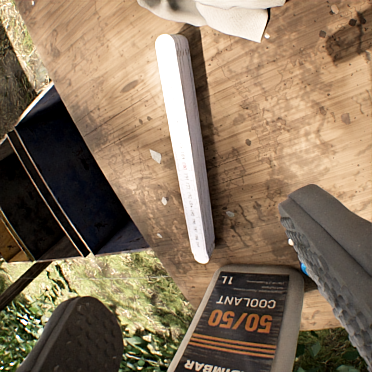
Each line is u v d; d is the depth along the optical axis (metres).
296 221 0.051
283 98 0.206
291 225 0.054
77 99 0.291
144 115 0.265
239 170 0.251
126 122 0.277
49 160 0.861
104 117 0.286
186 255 0.331
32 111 0.737
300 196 0.058
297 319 0.219
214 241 0.302
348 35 0.164
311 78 0.190
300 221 0.050
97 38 0.246
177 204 0.299
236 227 0.281
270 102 0.212
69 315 0.062
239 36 0.195
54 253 1.144
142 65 0.241
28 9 0.262
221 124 0.238
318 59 0.181
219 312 0.240
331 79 0.184
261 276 0.269
